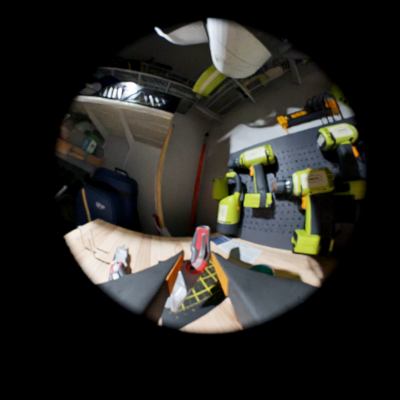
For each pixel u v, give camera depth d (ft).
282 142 0.571
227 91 1.041
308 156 0.242
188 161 2.206
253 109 1.169
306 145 0.246
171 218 1.622
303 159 0.308
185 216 1.883
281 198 0.517
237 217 0.783
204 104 1.660
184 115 2.149
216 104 1.666
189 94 1.229
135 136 0.944
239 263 0.255
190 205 2.046
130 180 0.639
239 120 1.596
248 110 1.326
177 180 1.935
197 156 2.417
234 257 0.351
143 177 1.336
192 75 1.245
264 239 0.462
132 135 0.867
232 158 1.373
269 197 0.491
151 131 0.946
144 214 1.160
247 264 0.217
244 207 0.917
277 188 0.488
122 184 0.473
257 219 0.686
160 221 0.727
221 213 0.852
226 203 0.857
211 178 1.997
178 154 2.030
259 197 0.556
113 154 0.640
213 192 1.119
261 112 0.964
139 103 0.353
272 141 0.718
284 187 0.423
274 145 0.691
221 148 1.981
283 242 0.247
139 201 1.155
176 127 2.022
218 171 1.839
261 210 0.693
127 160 1.007
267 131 0.892
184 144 2.176
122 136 0.739
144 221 1.094
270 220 0.534
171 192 1.782
